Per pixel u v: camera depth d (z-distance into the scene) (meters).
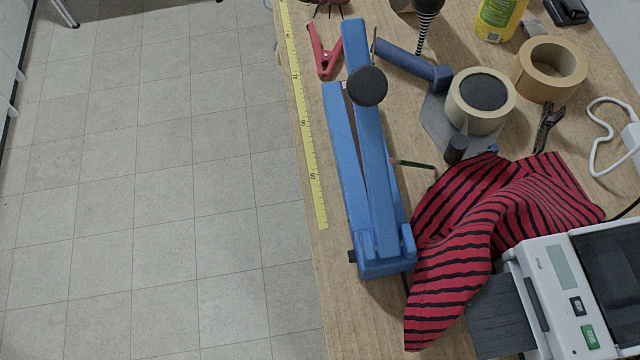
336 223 0.606
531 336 0.462
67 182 1.598
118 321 1.356
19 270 1.447
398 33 0.765
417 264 0.536
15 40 1.776
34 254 1.472
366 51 0.484
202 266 1.427
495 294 0.485
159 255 1.451
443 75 0.661
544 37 0.684
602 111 0.671
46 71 1.863
